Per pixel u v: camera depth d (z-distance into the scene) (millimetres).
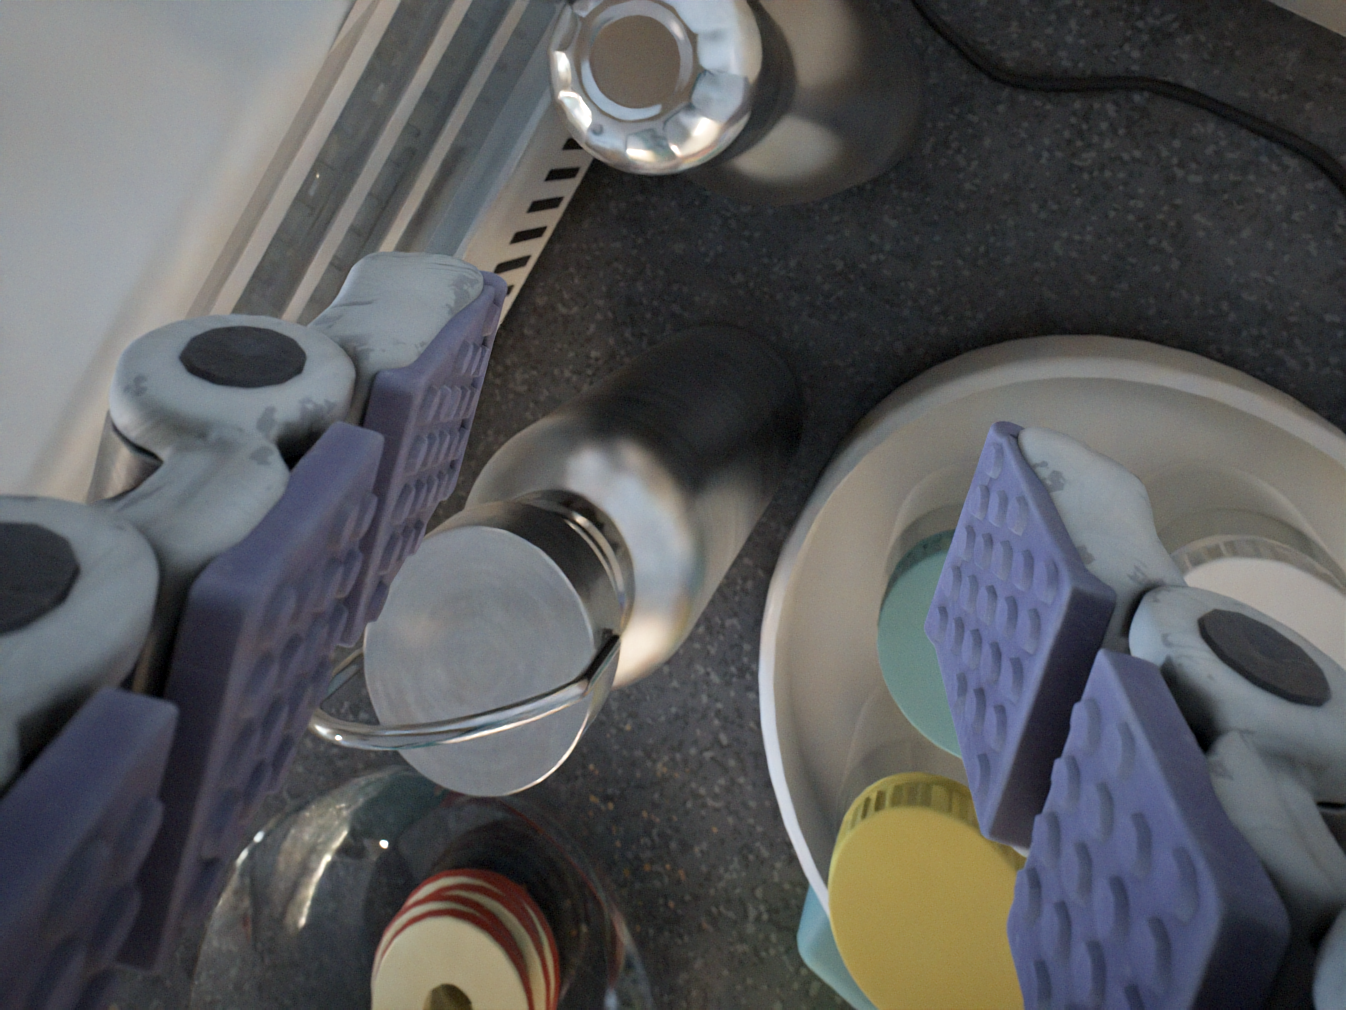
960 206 441
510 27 326
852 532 409
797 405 445
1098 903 68
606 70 202
